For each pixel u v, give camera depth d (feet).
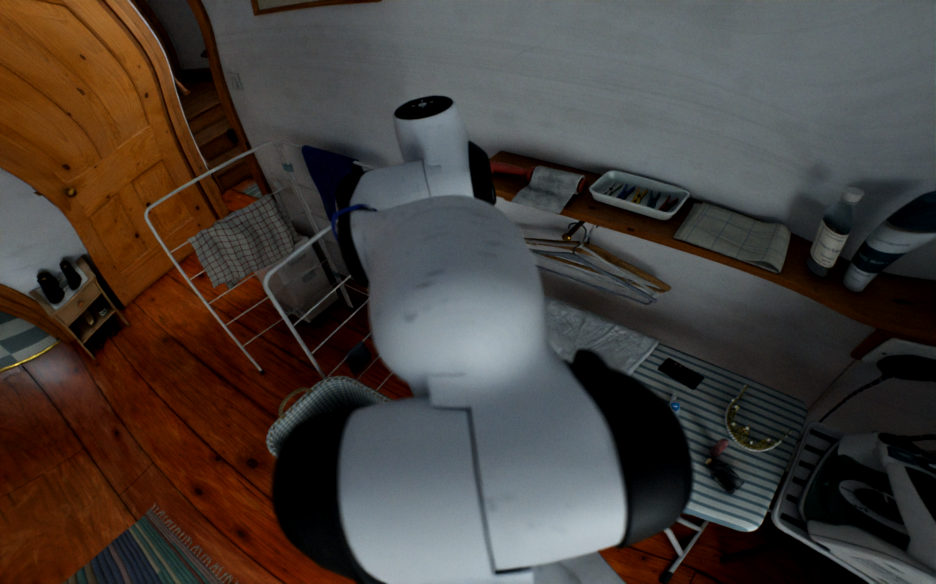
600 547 0.714
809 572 3.296
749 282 3.425
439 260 0.788
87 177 6.544
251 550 5.059
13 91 5.690
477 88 3.608
